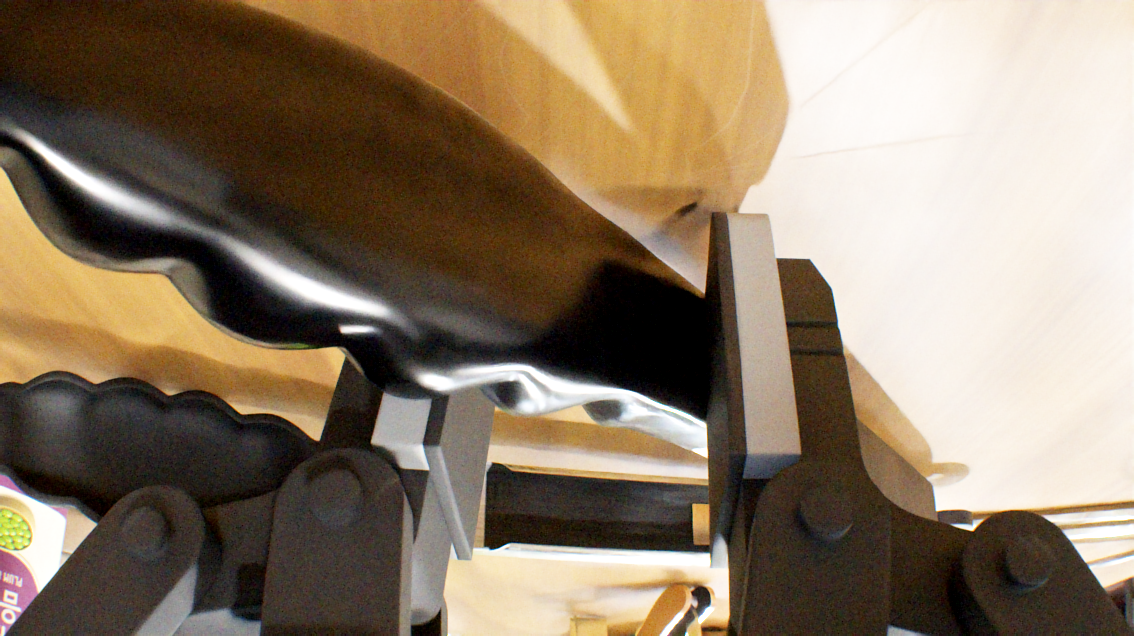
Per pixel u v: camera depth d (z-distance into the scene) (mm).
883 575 67
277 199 67
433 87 86
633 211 112
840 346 91
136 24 63
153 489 76
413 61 88
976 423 178
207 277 65
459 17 83
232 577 75
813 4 78
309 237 69
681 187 107
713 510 92
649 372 99
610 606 412
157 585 69
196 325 147
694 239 117
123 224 61
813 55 85
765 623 65
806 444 83
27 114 56
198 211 63
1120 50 77
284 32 73
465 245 80
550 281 87
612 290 96
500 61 88
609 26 83
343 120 73
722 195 108
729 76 89
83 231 60
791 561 69
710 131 97
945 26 79
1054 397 165
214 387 173
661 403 101
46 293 138
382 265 73
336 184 71
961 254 117
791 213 111
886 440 188
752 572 68
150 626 67
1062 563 65
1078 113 88
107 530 73
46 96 56
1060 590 63
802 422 85
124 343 156
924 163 99
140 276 131
